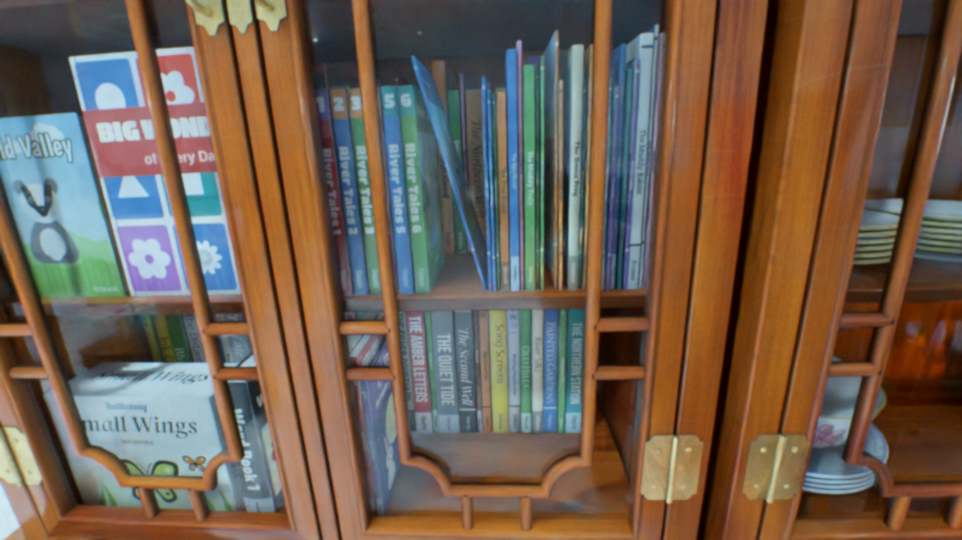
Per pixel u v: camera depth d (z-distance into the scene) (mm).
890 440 629
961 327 748
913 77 643
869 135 337
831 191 350
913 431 645
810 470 522
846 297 404
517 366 660
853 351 773
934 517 495
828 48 321
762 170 376
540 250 431
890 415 685
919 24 563
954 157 671
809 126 337
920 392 742
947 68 323
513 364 659
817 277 371
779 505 439
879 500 525
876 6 311
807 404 405
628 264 426
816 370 395
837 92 329
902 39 630
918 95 650
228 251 455
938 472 562
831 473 514
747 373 407
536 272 439
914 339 759
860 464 424
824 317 380
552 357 653
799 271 370
